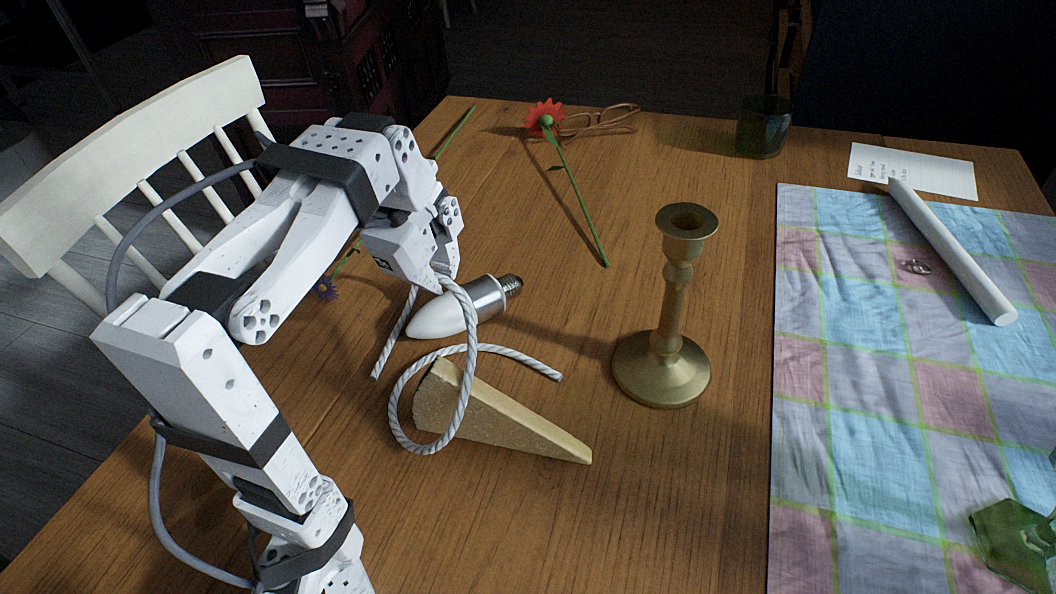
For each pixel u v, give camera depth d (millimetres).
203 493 446
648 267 608
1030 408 451
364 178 291
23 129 2058
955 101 1239
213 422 241
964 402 459
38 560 414
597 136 822
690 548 392
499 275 614
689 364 489
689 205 402
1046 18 1086
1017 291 545
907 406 461
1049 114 1195
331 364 537
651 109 2466
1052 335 503
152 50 3500
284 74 1471
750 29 3085
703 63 2789
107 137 632
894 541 384
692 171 739
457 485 438
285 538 327
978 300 527
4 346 1648
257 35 1396
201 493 447
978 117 1245
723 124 825
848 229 630
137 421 1418
